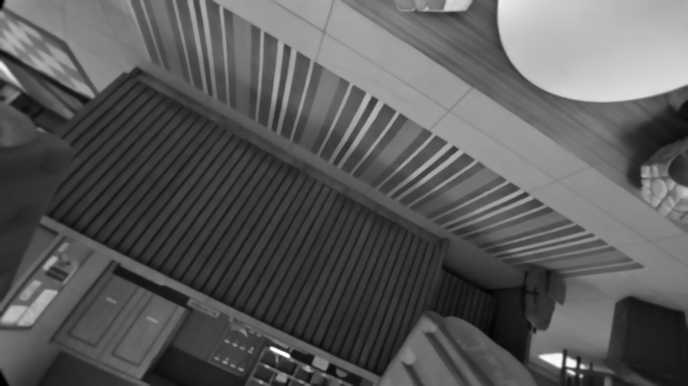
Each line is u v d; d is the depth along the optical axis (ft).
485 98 4.034
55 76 9.171
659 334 6.186
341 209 7.169
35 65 9.085
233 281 5.908
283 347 12.482
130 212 5.714
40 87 10.511
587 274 6.613
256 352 12.032
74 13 6.035
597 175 4.334
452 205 6.455
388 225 7.382
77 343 9.354
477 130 4.540
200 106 7.036
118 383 10.437
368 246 7.031
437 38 0.969
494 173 5.143
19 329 7.395
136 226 5.631
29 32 7.462
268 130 6.890
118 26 5.836
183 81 6.574
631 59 0.671
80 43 6.935
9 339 7.246
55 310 8.711
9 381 7.739
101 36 6.358
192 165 6.341
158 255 5.594
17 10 6.784
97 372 10.345
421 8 0.682
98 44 6.669
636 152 1.017
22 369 8.360
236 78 5.735
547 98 0.988
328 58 4.513
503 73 0.978
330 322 6.243
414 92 4.419
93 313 9.744
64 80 9.149
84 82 8.680
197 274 5.743
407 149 5.518
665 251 5.059
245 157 6.778
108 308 9.921
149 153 6.137
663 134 0.929
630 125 0.949
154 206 5.845
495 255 7.561
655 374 5.791
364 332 6.353
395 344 6.477
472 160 5.086
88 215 5.433
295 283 6.233
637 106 0.893
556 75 0.768
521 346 7.509
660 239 4.874
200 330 11.731
